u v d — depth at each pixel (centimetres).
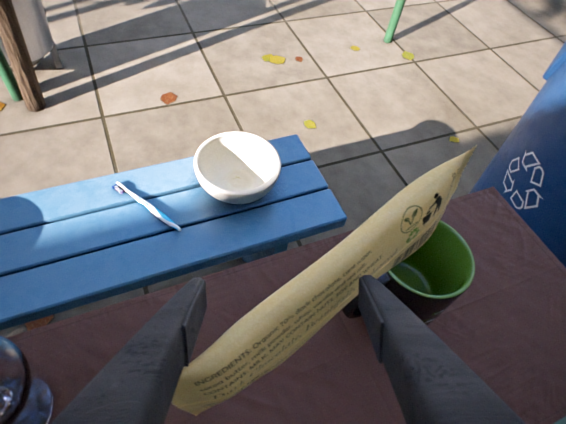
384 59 205.9
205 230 83.6
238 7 221.5
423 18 234.7
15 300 71.2
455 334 43.5
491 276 48.3
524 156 99.4
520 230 52.9
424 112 184.0
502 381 41.1
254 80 185.4
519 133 104.5
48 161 146.1
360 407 38.3
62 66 176.6
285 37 208.7
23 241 78.1
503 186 107.6
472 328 44.1
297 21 219.1
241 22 213.0
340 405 38.2
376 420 37.8
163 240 81.2
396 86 193.4
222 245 81.9
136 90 173.3
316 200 91.1
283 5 227.6
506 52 221.7
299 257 47.2
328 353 41.0
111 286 74.5
